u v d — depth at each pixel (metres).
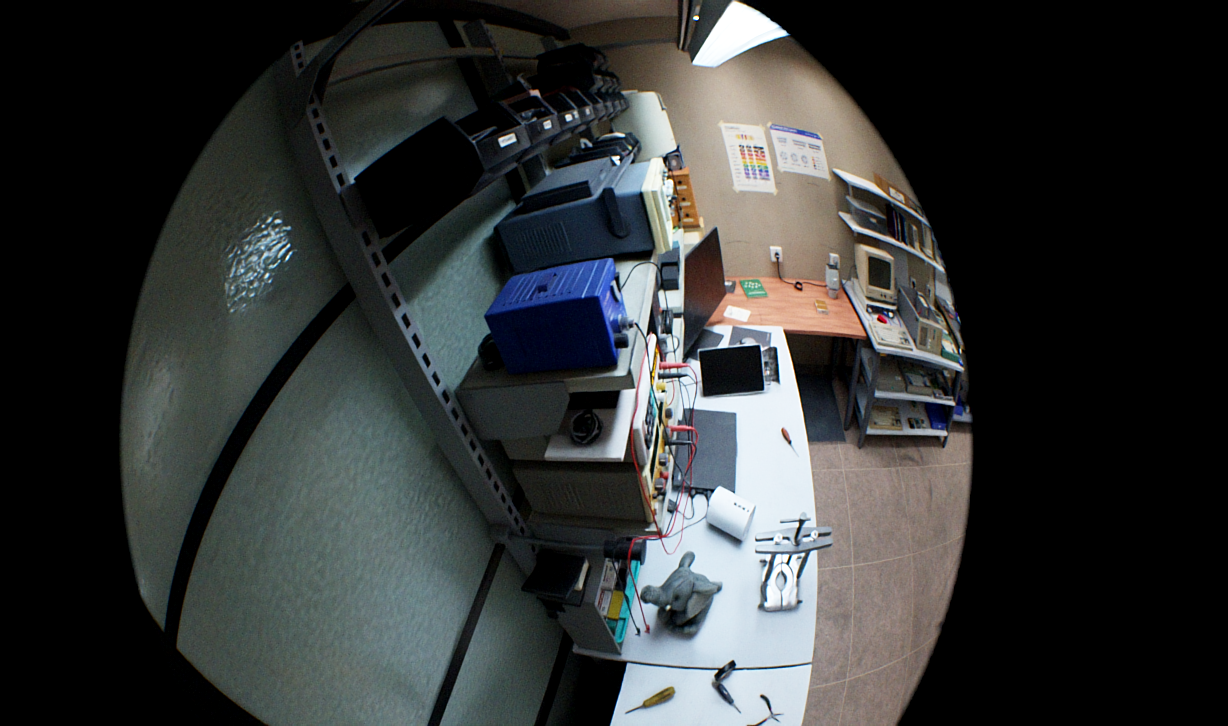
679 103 1.467
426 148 0.335
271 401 0.376
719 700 0.827
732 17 0.183
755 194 1.676
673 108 1.509
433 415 0.619
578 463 0.695
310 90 0.231
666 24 1.032
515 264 0.793
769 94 1.099
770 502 1.150
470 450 0.660
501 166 0.402
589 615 0.867
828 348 2.091
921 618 0.783
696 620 0.981
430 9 0.430
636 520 0.734
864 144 0.812
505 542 0.789
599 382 0.516
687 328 1.567
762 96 1.143
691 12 0.315
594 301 0.445
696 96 1.381
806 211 1.548
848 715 0.857
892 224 0.982
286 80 0.199
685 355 1.770
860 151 0.897
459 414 0.632
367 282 0.464
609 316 0.474
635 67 1.379
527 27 0.951
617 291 0.494
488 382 0.598
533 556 0.858
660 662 0.984
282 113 0.253
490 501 0.745
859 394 1.801
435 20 0.486
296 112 0.256
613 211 0.628
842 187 1.238
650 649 1.024
